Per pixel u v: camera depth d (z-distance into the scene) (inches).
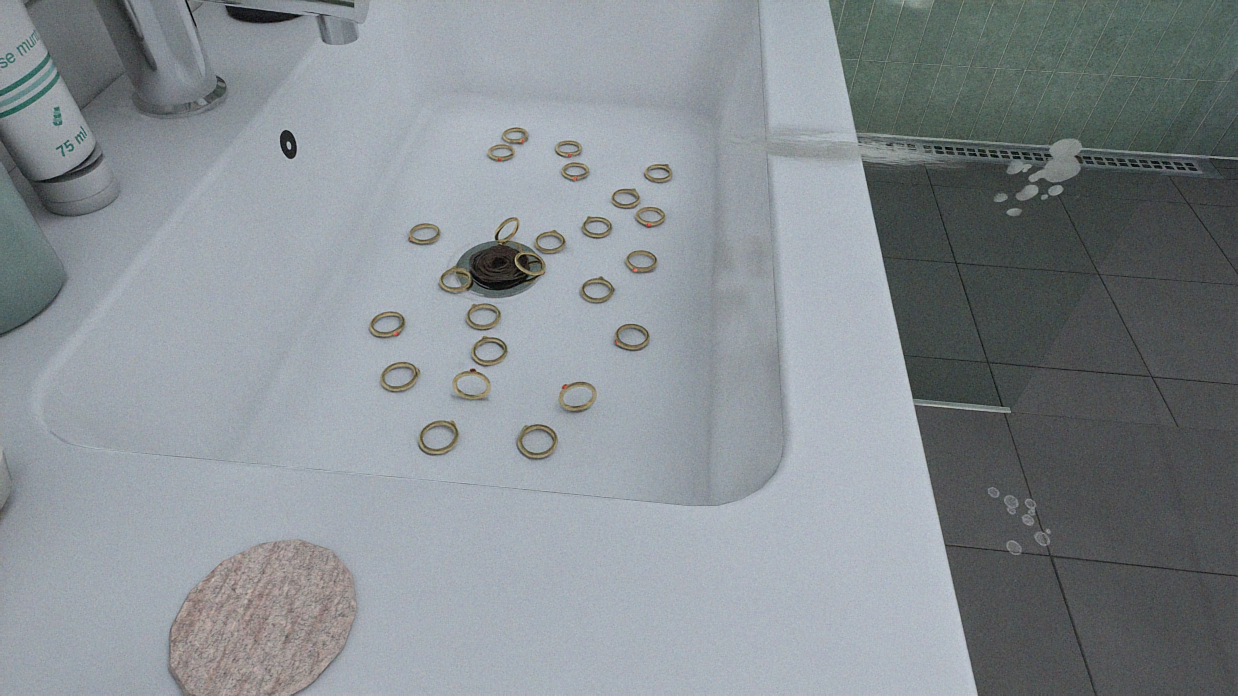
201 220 16.20
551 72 27.17
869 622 10.04
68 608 9.92
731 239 19.88
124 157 16.86
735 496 14.30
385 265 21.53
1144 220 72.89
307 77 20.26
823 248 15.34
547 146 25.94
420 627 9.84
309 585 10.03
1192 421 55.97
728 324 18.05
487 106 27.63
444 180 24.42
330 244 21.01
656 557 10.59
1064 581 47.04
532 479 16.78
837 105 19.26
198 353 15.97
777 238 15.56
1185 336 62.09
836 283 14.63
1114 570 47.65
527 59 26.98
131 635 9.70
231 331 16.97
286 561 10.25
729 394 16.47
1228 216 73.64
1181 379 58.91
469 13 26.28
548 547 10.66
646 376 18.93
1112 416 56.07
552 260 21.87
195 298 15.94
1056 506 50.75
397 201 23.59
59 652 9.54
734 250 19.20
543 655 9.63
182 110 17.92
